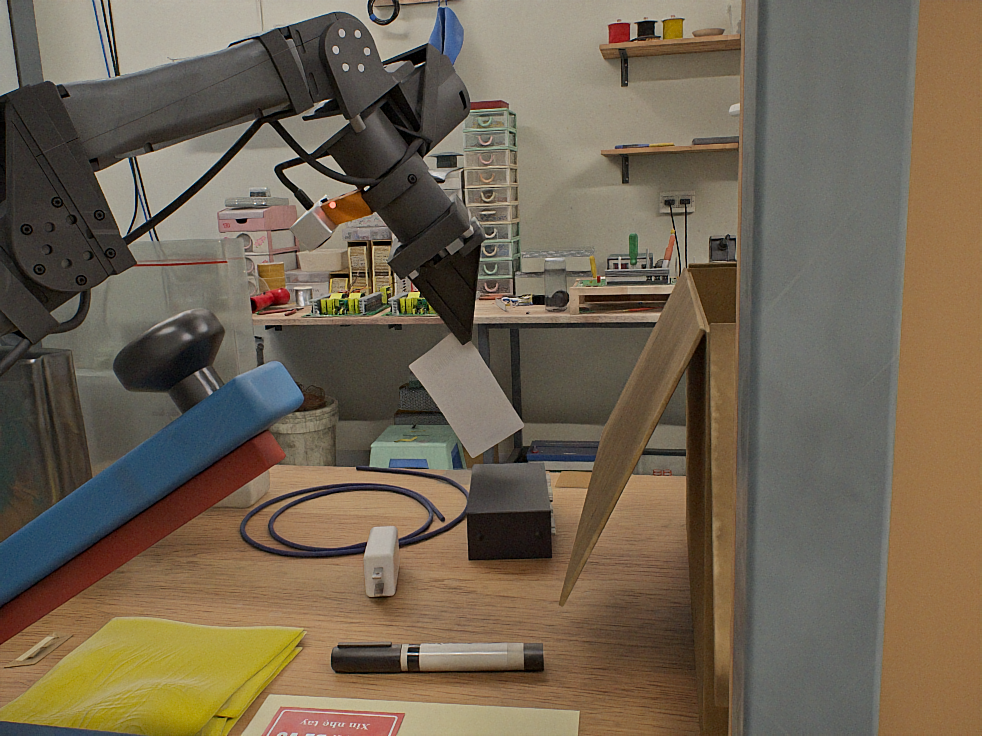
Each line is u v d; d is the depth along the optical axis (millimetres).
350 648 523
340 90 629
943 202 160
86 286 520
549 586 631
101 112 527
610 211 3005
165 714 454
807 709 159
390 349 3274
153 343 281
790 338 146
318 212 679
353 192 703
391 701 492
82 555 317
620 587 625
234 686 496
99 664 525
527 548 678
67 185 504
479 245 713
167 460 291
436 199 695
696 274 698
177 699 467
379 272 2976
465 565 673
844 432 148
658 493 816
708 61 2844
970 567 172
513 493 713
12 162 486
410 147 682
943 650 177
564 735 455
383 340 3272
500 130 2817
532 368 3176
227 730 469
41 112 491
